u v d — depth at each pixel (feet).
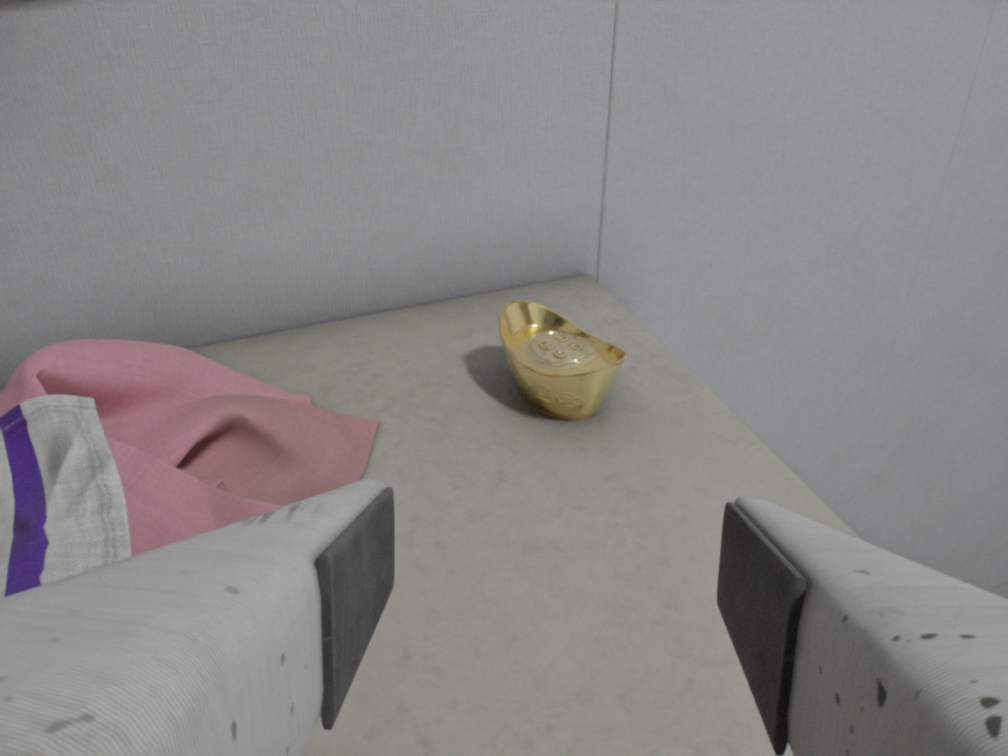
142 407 0.946
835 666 0.191
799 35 1.288
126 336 1.132
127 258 1.072
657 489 0.919
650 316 1.508
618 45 1.179
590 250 1.370
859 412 1.957
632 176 1.319
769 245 1.525
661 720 0.670
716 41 1.237
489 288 1.333
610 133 1.258
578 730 0.662
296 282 1.192
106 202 1.020
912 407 2.043
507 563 0.822
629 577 0.807
